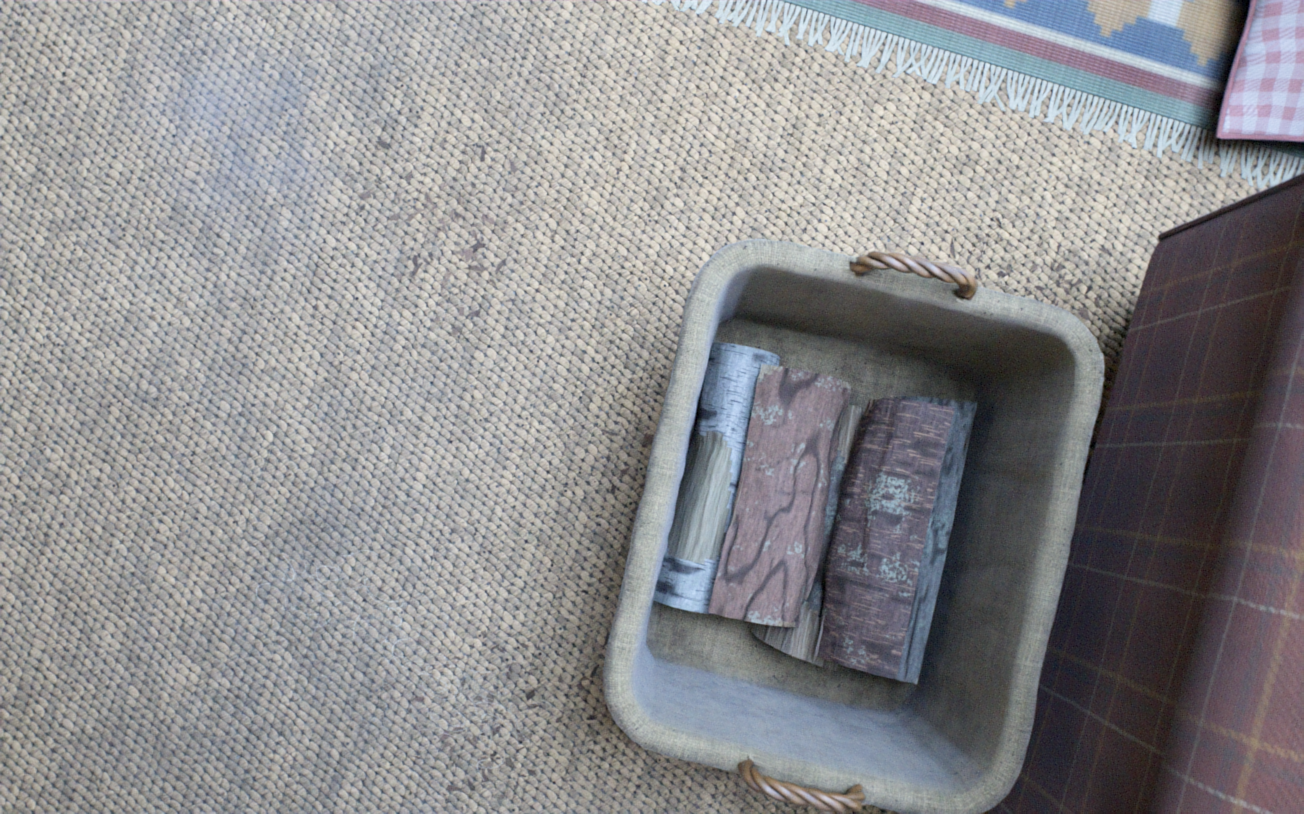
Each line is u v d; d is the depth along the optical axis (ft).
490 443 4.476
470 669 4.444
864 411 4.204
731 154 4.521
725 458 4.168
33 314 4.484
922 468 3.946
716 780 4.433
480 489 4.469
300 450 4.471
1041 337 3.578
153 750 4.426
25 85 4.517
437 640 4.447
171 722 4.430
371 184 4.510
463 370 4.485
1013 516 3.748
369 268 4.498
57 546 4.452
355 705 4.436
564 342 4.491
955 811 3.440
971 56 4.524
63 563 4.450
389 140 4.516
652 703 3.632
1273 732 2.497
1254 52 4.305
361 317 4.491
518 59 4.531
